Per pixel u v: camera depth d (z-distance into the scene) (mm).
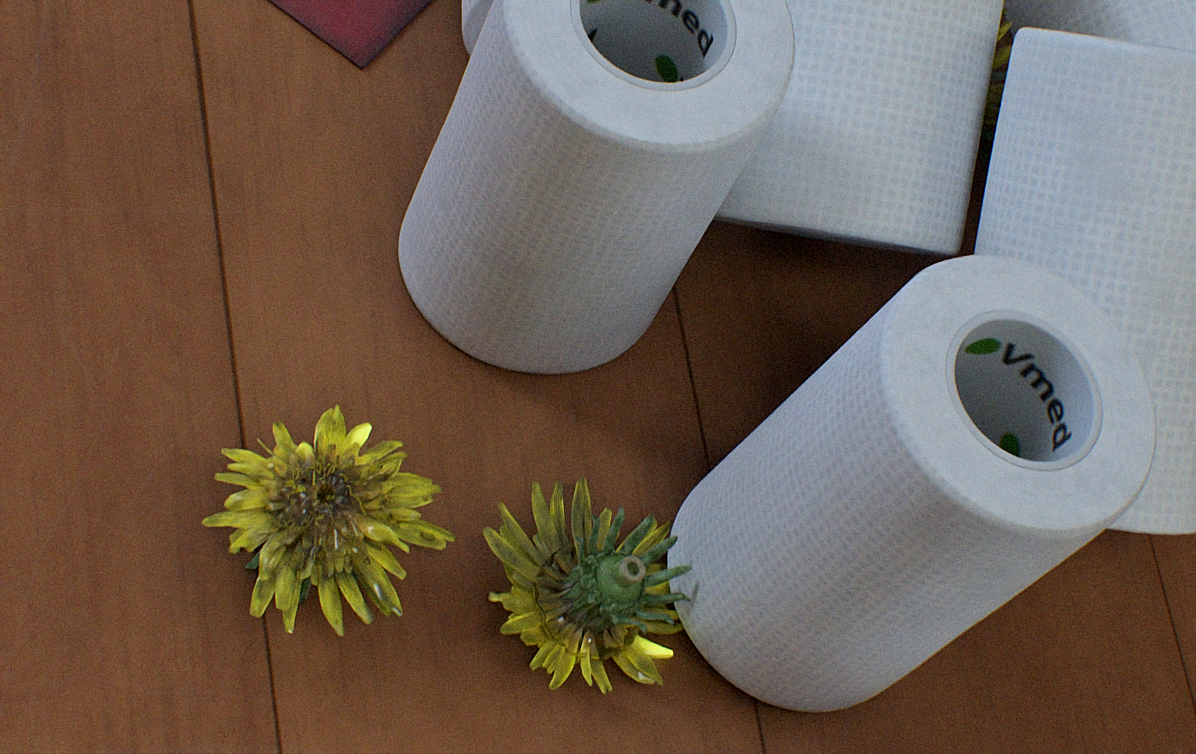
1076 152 433
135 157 464
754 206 451
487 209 428
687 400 470
